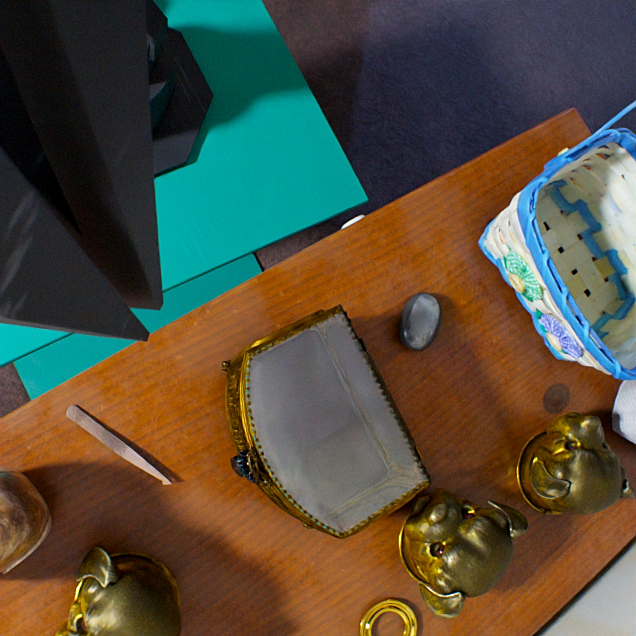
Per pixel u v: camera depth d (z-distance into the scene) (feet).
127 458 1.457
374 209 4.818
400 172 4.944
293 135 2.251
